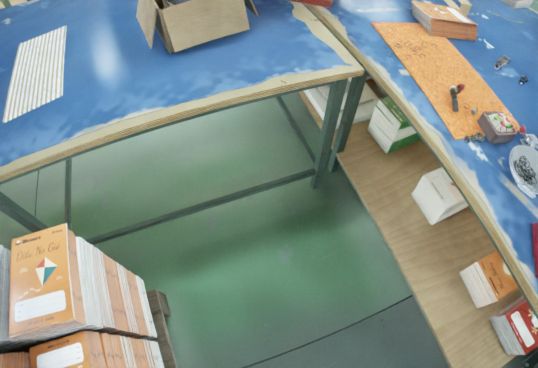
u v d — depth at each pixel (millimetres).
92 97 814
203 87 828
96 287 709
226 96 810
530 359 1069
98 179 1547
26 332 508
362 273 1317
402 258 1172
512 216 630
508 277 976
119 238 1374
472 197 663
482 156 724
